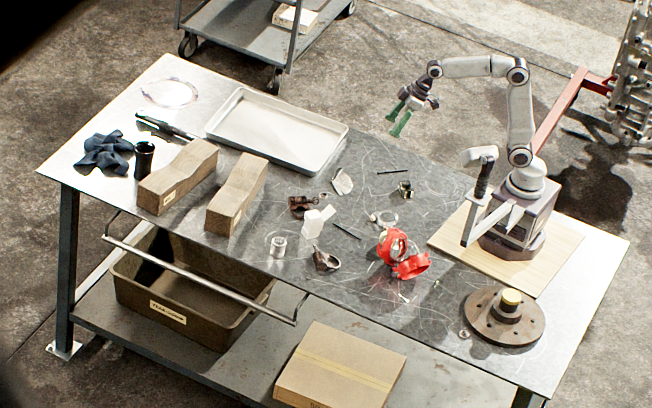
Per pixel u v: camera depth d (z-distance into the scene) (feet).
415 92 13.716
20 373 16.751
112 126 15.744
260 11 22.012
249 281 16.991
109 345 17.249
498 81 22.395
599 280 14.822
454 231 15.059
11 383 0.822
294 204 15.022
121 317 16.592
